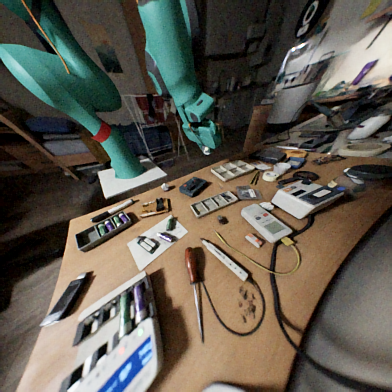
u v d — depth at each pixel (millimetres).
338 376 131
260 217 317
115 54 2318
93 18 2125
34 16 381
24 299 933
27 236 1316
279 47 3638
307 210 304
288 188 345
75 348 203
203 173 568
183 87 315
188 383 171
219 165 618
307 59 1779
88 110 464
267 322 199
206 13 2669
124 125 2663
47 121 1835
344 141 716
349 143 676
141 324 182
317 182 449
